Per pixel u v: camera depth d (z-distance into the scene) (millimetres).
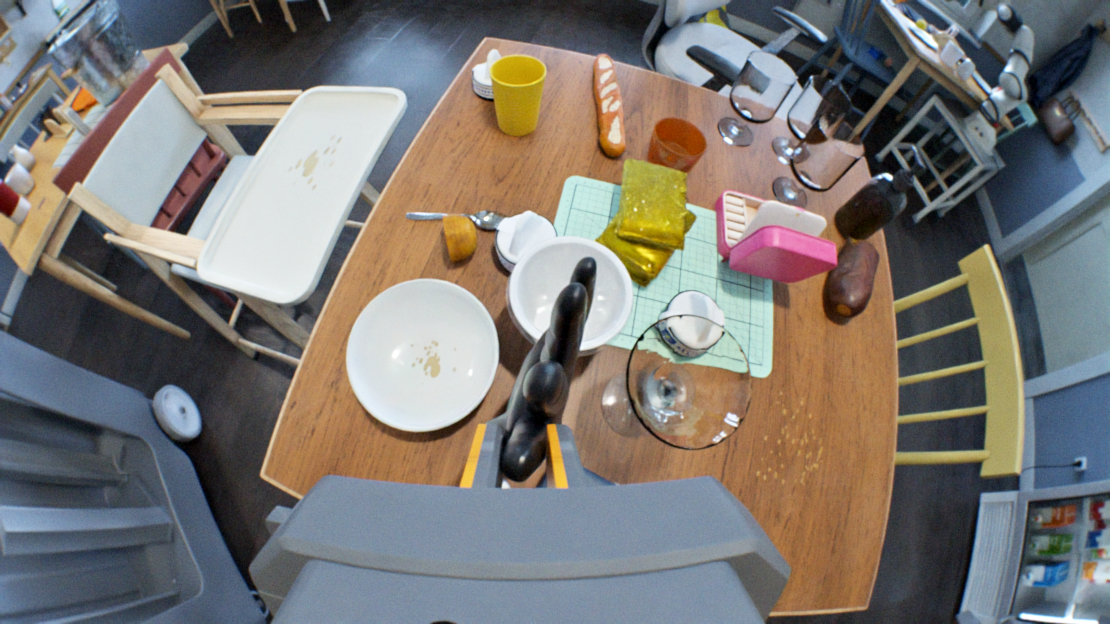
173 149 563
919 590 819
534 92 459
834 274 443
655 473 375
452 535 63
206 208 699
